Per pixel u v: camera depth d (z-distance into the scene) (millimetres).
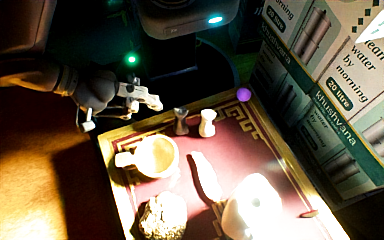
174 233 644
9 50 463
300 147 1059
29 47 471
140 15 791
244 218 513
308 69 764
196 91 1269
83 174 913
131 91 593
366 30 475
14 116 1017
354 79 639
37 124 1000
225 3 785
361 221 1249
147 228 654
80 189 890
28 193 888
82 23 1349
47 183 901
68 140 970
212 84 1285
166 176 708
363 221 1249
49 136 978
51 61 526
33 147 960
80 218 850
